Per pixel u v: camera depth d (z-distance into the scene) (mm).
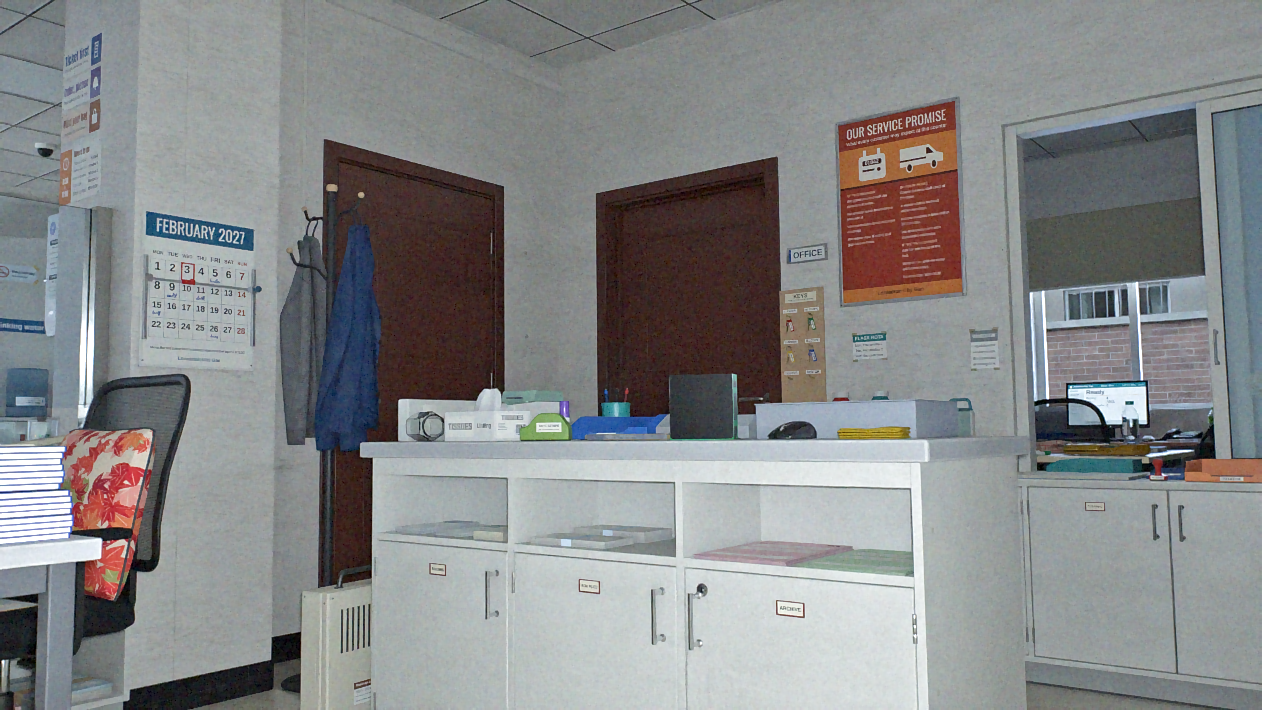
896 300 3996
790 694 1829
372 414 3459
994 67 3818
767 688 1859
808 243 4271
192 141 3238
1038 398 7140
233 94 3364
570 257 5113
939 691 1713
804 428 1954
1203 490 2990
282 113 3900
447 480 2793
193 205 3228
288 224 3893
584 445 2134
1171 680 3056
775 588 1860
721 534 2109
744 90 4514
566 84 5196
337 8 4137
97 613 2245
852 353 4117
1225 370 3320
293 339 3529
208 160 3279
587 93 5102
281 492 3801
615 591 2093
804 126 4314
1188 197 6529
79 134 3341
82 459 2458
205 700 3153
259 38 3456
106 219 3141
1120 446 3923
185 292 3177
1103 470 3632
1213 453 3886
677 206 4832
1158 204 6589
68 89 3412
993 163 3800
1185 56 3415
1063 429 5727
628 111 4928
